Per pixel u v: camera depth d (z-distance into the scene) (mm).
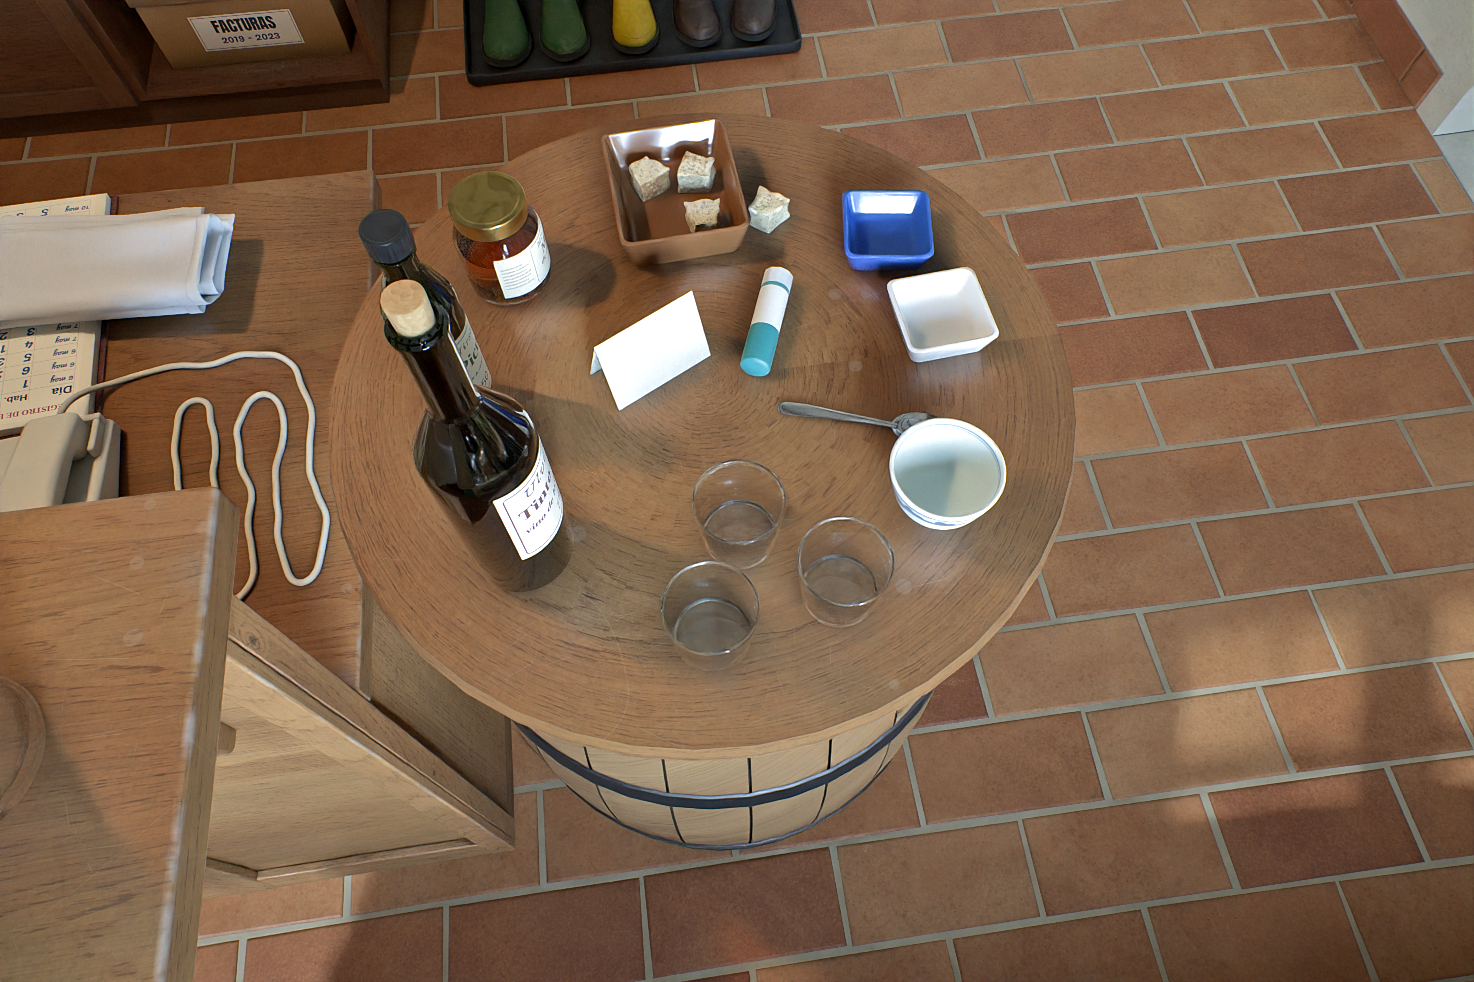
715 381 820
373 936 1480
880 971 1452
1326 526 1764
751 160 930
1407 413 1867
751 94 2259
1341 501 1788
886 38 2337
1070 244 2055
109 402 1005
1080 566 1733
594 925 1483
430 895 1504
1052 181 2132
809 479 778
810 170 924
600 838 1538
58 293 995
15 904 506
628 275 871
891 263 852
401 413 809
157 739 542
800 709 696
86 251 1015
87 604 577
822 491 773
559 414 807
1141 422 1862
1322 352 1928
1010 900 1493
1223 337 1946
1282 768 1576
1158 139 2186
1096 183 2128
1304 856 1519
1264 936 1470
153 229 1014
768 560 747
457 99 2260
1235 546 1748
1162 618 1689
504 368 828
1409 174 2127
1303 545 1747
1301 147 2166
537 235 817
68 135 2218
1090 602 1703
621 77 2288
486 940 1476
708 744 686
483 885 1509
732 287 864
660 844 1533
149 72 2150
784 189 913
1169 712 1618
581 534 759
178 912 511
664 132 899
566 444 795
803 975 1451
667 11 2377
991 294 857
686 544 754
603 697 702
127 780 532
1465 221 2068
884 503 768
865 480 777
